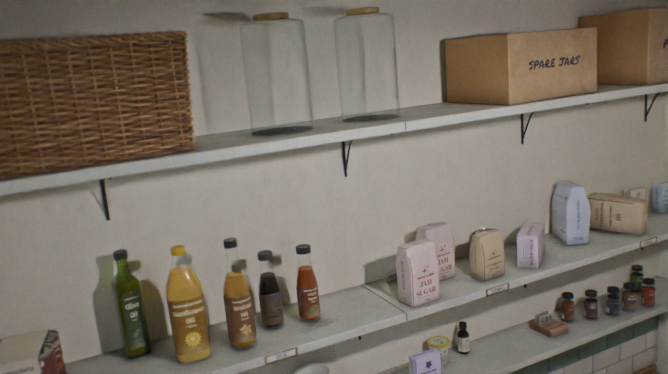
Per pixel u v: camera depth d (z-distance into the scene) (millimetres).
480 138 1873
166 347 1468
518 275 1720
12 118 1055
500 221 1964
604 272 2230
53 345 1313
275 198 1604
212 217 1537
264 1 1506
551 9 1916
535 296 2090
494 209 1944
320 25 1581
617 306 2047
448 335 1944
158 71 1158
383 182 1744
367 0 1629
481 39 1580
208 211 1529
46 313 1397
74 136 1115
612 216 1990
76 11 1324
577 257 1816
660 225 2037
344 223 1709
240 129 1532
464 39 1637
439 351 1713
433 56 1750
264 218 1599
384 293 1680
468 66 1642
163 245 1493
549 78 1588
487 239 1690
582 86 1655
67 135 1106
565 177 2062
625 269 2280
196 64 1458
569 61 1615
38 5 1290
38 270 1375
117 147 1147
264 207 1594
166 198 1478
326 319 1547
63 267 1398
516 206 1984
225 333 1518
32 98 1071
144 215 1461
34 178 1068
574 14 1963
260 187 1581
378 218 1756
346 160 1654
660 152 2262
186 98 1203
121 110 1135
